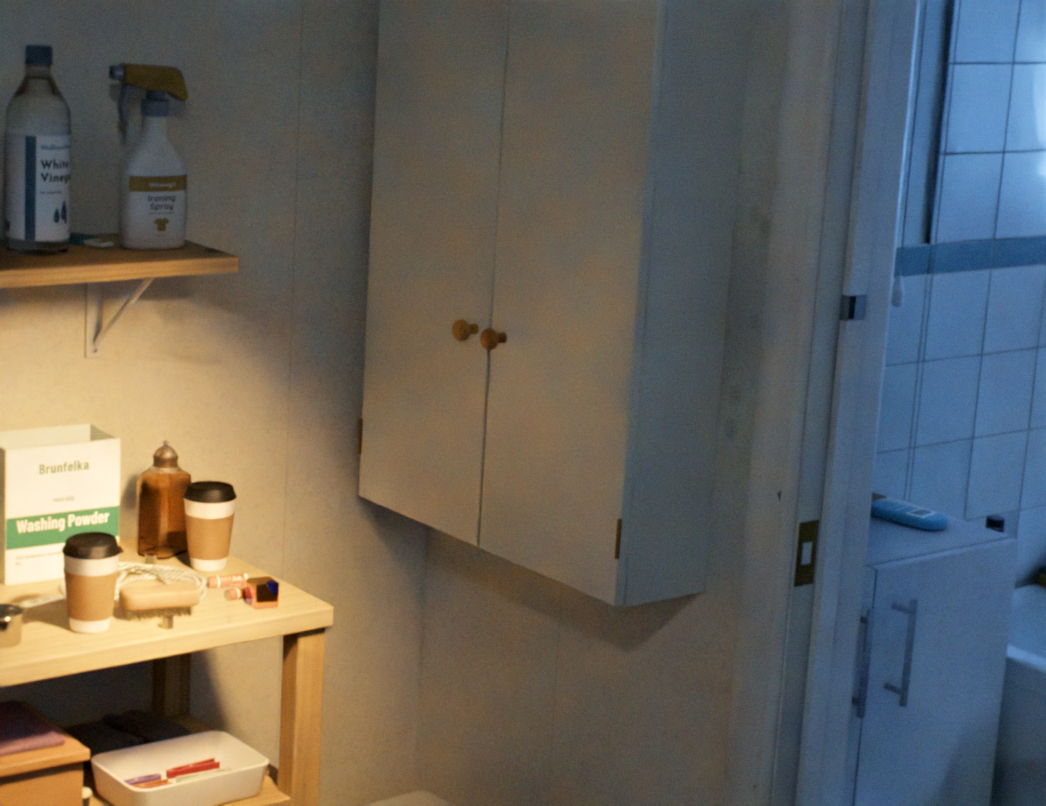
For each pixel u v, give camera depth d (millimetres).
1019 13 3873
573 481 2818
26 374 2873
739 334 2773
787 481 2714
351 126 3095
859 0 2595
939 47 3785
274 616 2712
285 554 3184
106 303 2922
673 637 2926
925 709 3548
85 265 2664
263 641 3193
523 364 2874
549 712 3147
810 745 2811
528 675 3176
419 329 3044
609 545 2775
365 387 3159
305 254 3094
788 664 2770
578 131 2744
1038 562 4244
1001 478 4121
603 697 3050
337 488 3215
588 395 2778
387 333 3104
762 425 2729
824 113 2609
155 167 2765
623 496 2747
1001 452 4104
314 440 3172
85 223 2878
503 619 3209
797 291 2673
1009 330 4042
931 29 3764
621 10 2660
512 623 3194
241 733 3205
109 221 2898
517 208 2852
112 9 2836
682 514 2814
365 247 3153
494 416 2932
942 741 3592
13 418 2876
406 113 3018
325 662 3270
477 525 2986
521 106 2825
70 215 2863
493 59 2860
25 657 2524
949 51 3787
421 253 3023
